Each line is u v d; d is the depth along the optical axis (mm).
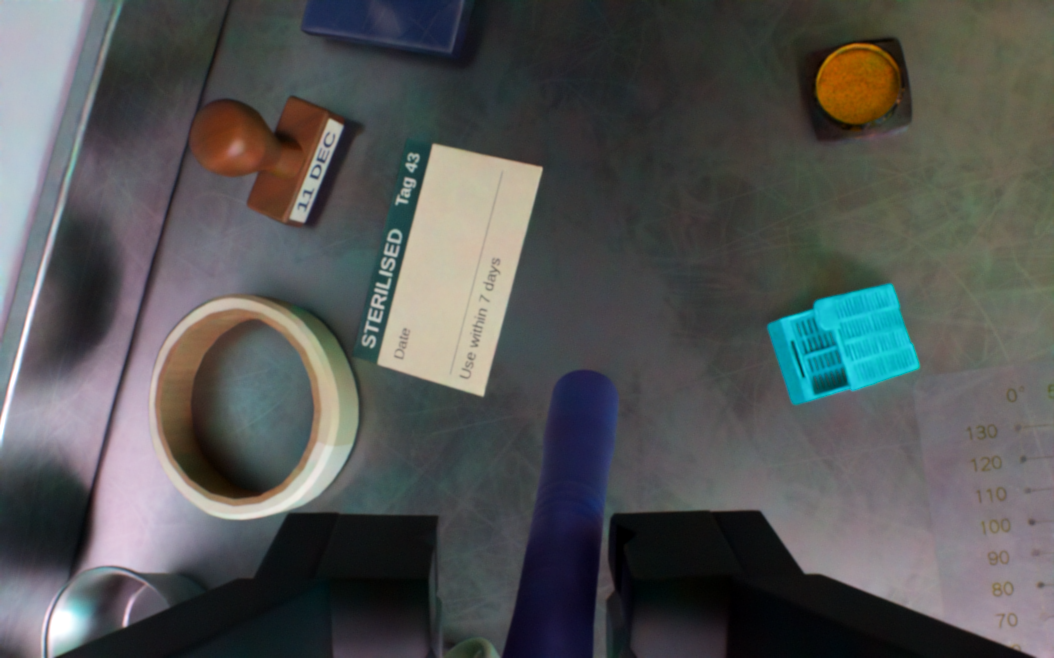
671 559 84
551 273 353
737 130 334
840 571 319
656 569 82
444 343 364
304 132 366
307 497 369
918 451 313
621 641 93
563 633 82
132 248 391
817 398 323
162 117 383
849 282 321
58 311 364
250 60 395
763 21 332
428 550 86
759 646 78
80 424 394
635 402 342
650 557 84
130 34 354
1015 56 307
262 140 331
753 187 332
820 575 80
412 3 359
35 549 390
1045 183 303
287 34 390
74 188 353
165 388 382
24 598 392
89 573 370
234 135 322
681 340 338
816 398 318
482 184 361
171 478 378
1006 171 307
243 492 383
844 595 76
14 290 361
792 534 324
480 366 359
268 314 367
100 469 412
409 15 359
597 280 348
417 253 368
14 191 347
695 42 339
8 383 354
